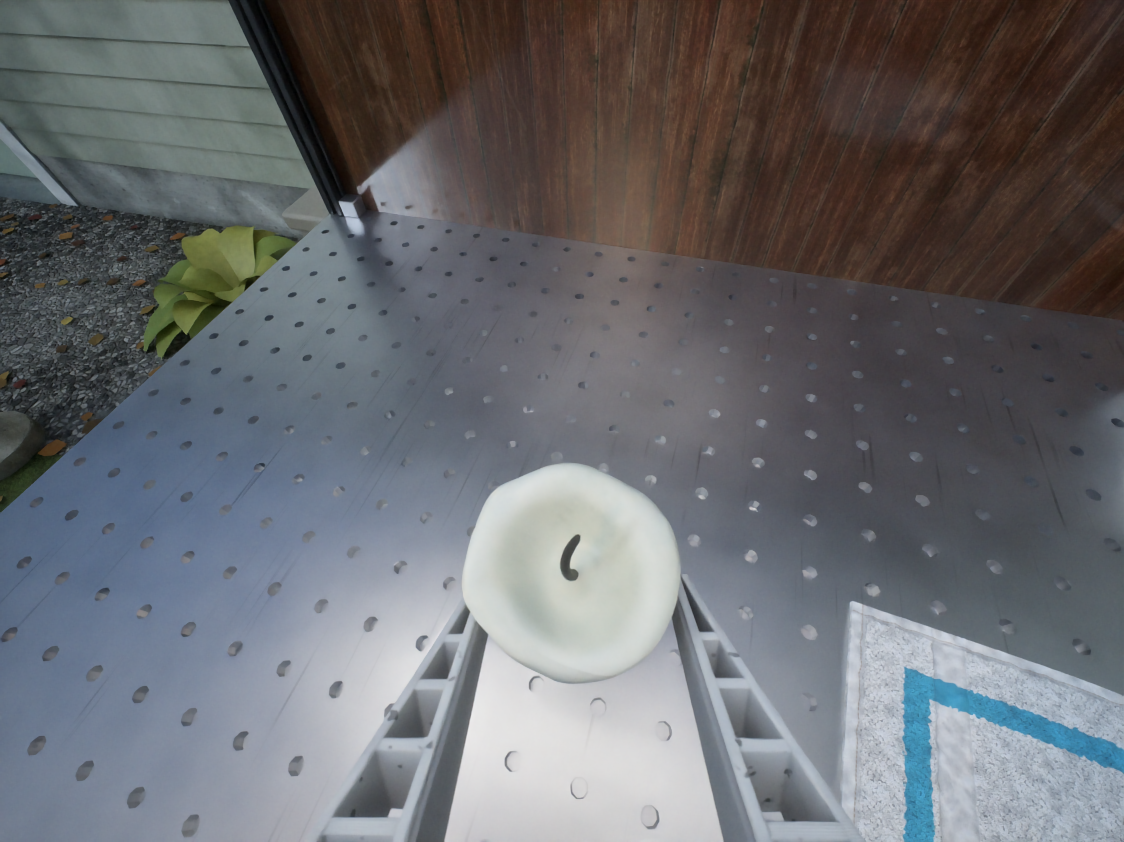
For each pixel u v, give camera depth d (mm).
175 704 371
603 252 707
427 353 599
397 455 503
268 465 502
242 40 1448
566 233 724
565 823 319
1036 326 578
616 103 561
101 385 1588
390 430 524
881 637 375
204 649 394
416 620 401
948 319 592
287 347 611
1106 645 369
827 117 508
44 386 1596
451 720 81
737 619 391
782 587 405
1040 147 474
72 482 500
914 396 522
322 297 670
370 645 391
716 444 495
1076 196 496
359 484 484
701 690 85
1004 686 352
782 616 391
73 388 1585
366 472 492
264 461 506
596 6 494
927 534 428
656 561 90
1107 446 474
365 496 475
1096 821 305
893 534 429
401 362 586
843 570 412
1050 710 342
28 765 351
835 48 463
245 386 573
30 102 1901
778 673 367
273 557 440
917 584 402
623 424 515
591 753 341
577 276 675
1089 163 472
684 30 488
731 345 580
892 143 509
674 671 370
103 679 384
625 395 552
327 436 524
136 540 457
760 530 437
